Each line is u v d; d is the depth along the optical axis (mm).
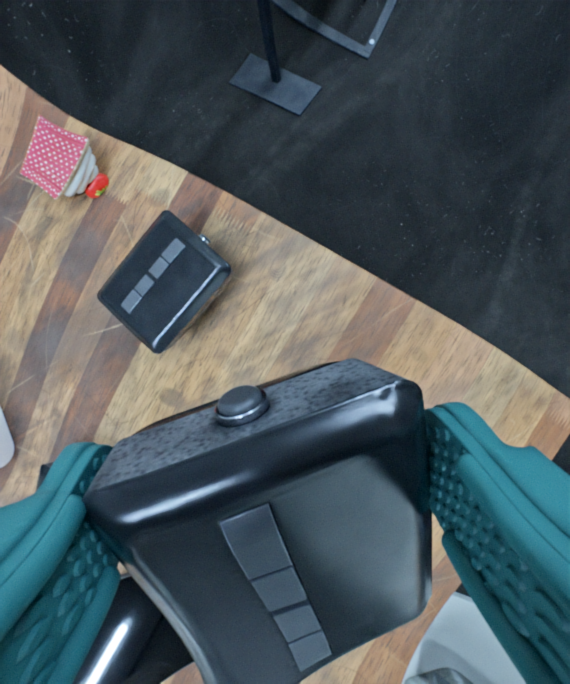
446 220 1108
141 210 346
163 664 366
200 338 348
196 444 72
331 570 81
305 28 1111
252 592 77
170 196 342
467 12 1062
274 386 90
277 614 81
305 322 336
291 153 1145
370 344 331
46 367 368
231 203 337
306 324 336
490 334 1115
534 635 54
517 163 1067
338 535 77
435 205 1108
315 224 1151
